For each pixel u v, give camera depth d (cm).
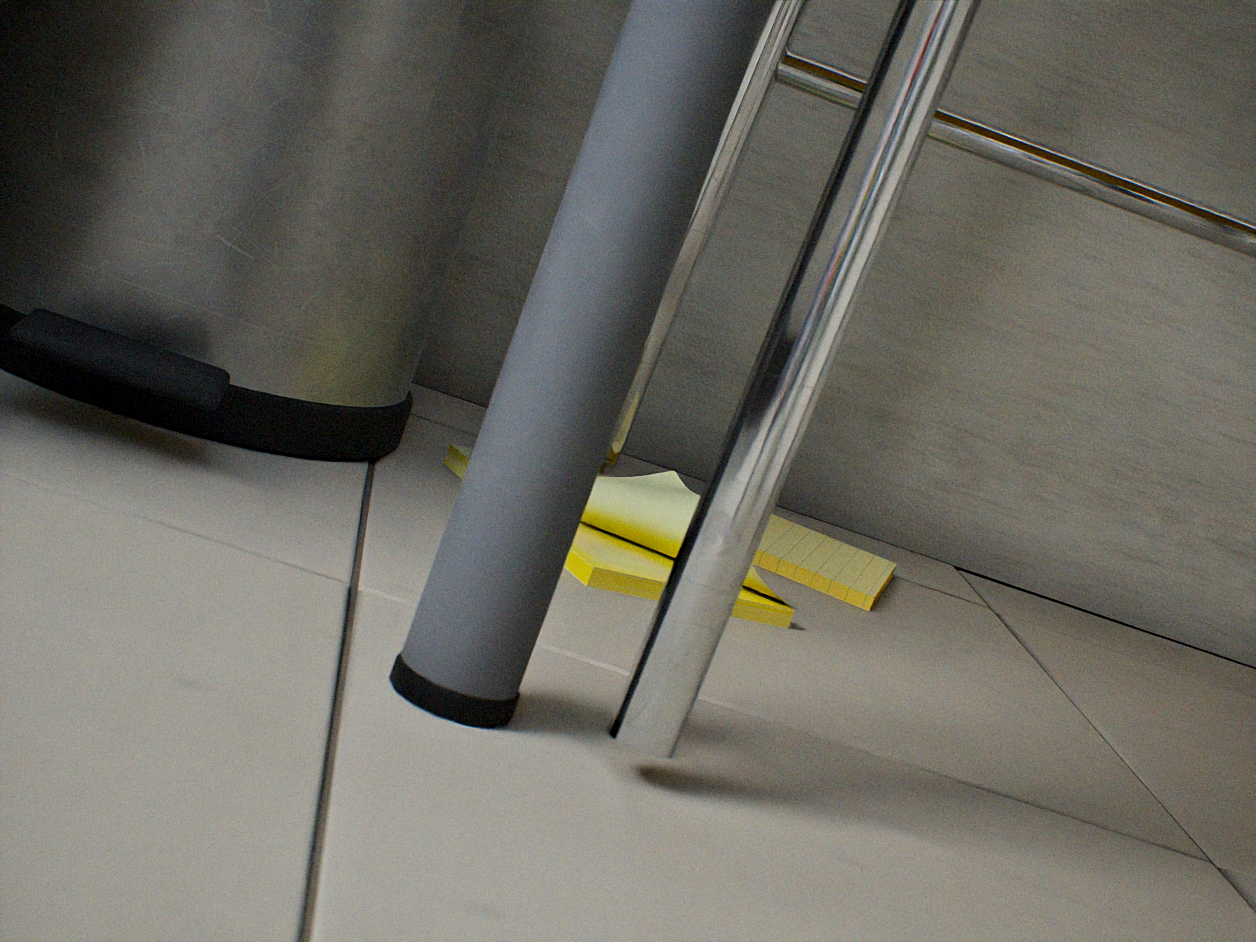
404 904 51.2
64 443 79.7
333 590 73.7
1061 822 78.2
